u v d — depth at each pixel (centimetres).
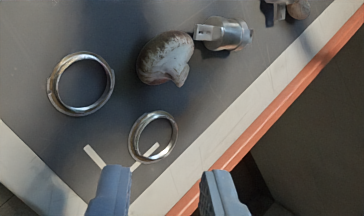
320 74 80.0
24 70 22.5
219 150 35.6
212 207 11.4
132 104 27.9
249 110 36.9
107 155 27.6
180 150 32.1
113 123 27.3
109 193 11.3
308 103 91.6
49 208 25.9
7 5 21.0
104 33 25.2
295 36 38.4
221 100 33.8
